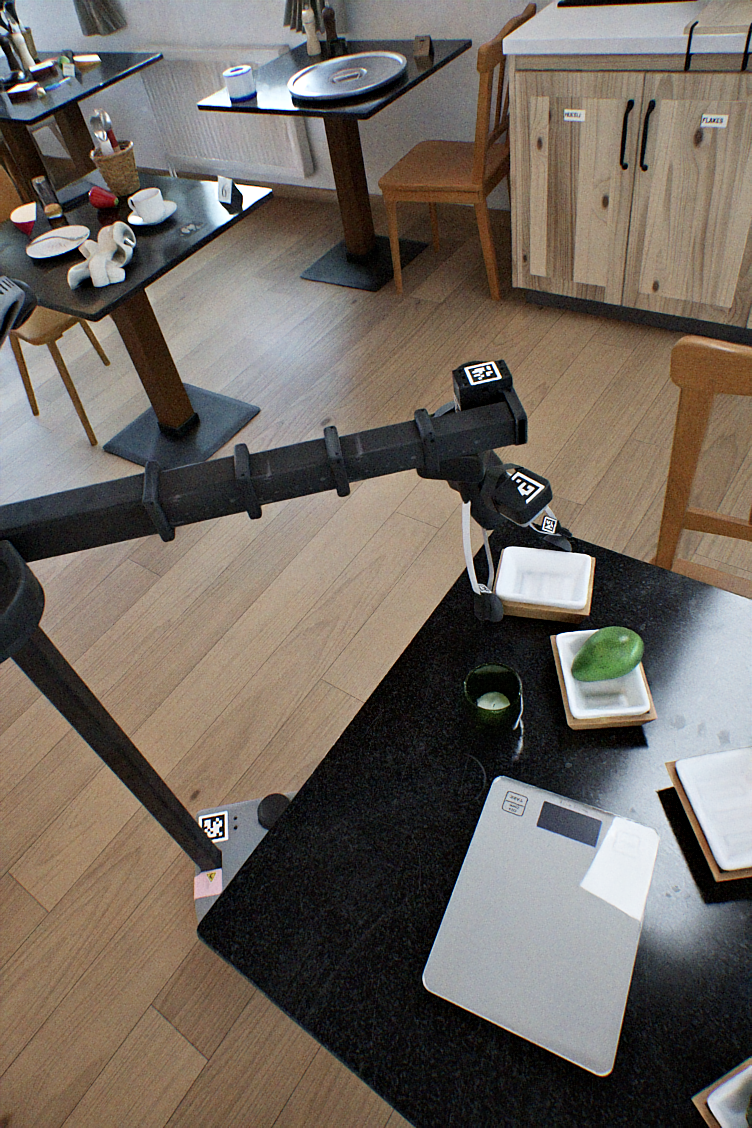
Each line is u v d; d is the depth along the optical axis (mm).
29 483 2657
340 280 3216
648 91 2072
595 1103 638
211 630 2050
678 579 984
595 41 2054
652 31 1994
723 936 703
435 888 779
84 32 3929
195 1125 1300
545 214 2494
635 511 2063
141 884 1605
